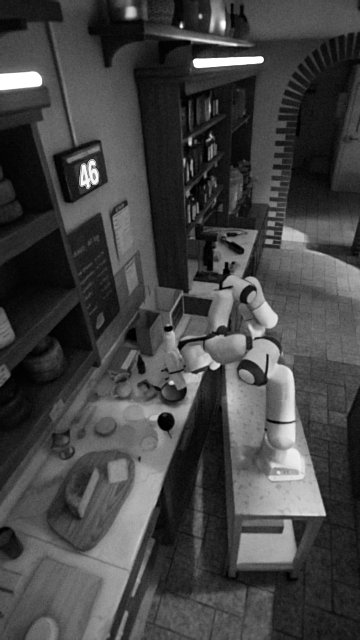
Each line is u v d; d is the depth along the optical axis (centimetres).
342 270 480.9
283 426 133.1
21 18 91.1
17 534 138.5
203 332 234.7
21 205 113.1
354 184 740.1
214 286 286.4
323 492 236.7
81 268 168.9
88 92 157.5
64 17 136.0
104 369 207.9
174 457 172.6
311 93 826.8
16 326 112.1
